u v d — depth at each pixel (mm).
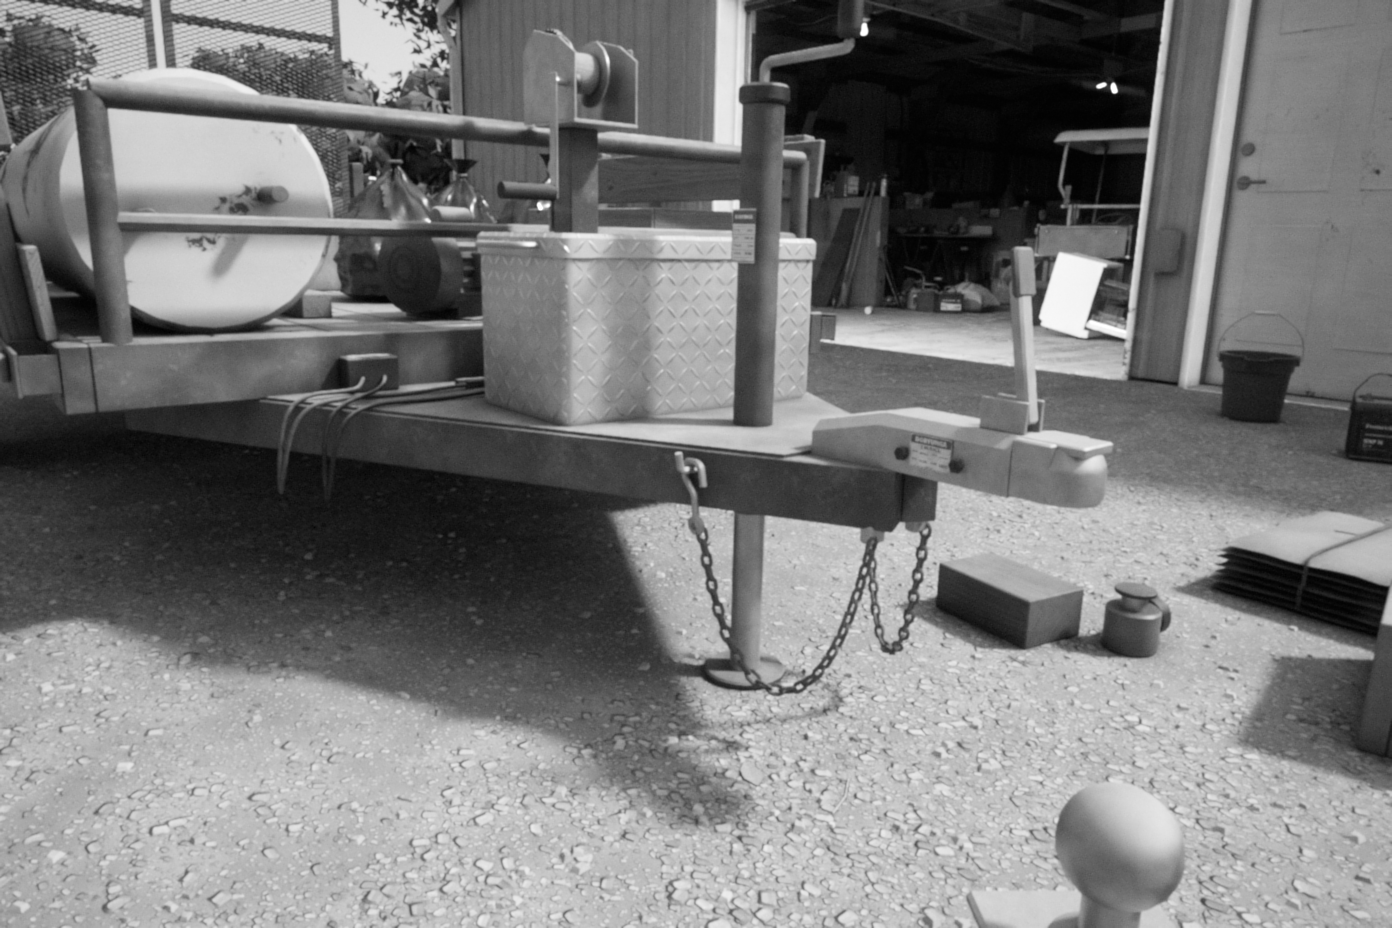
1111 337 7433
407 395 1620
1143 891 377
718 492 1281
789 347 1636
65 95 3800
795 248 1596
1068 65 15234
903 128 14923
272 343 1569
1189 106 4643
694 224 2201
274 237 1653
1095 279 7036
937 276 12386
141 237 1529
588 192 1712
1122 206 8314
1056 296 7254
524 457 1391
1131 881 377
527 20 9117
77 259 1489
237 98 1473
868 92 14219
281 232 1557
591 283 1360
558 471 1373
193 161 1554
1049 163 17631
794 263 1607
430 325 1855
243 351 1543
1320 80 4343
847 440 1227
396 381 1668
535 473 1389
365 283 2375
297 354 1597
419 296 1909
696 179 2717
